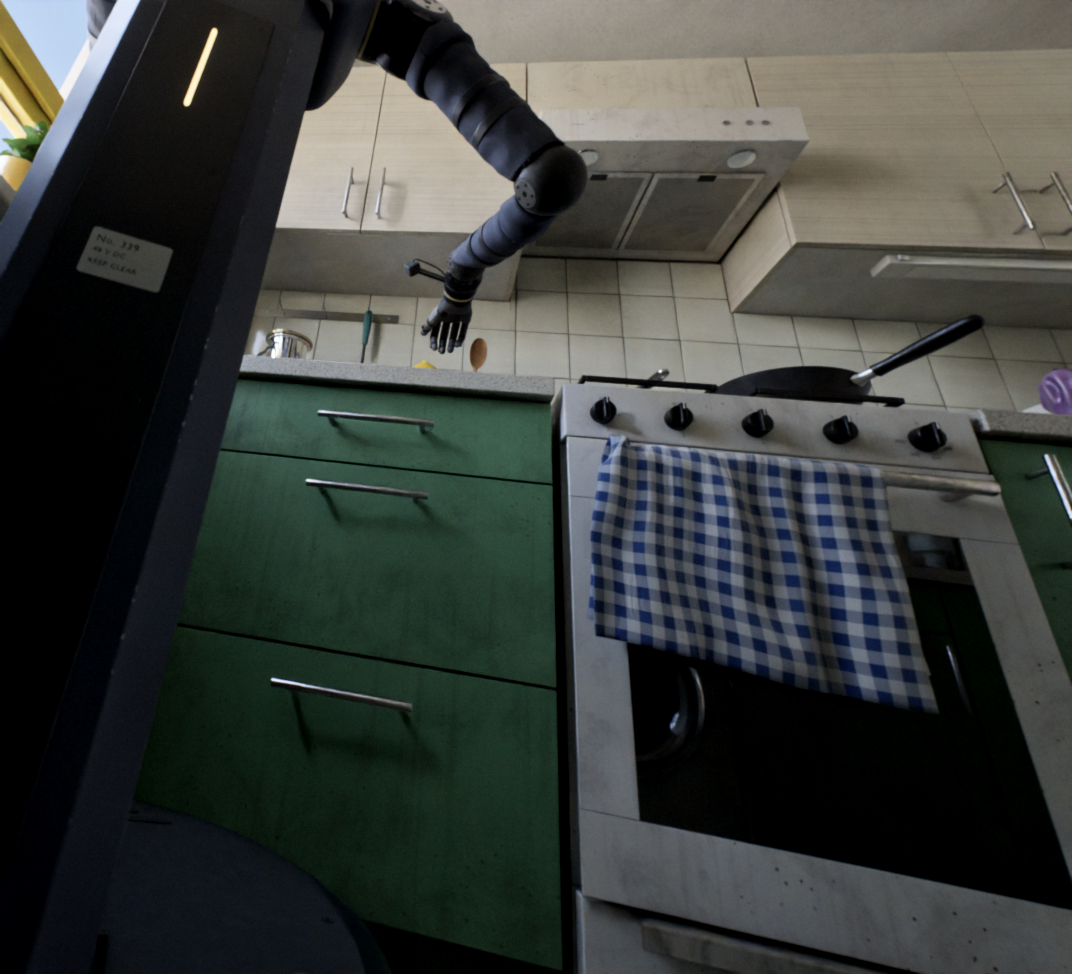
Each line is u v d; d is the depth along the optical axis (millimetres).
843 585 726
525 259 1818
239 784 790
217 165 372
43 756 231
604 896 671
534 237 852
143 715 262
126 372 301
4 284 303
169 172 359
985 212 1331
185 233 345
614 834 695
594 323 1681
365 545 916
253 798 781
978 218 1327
